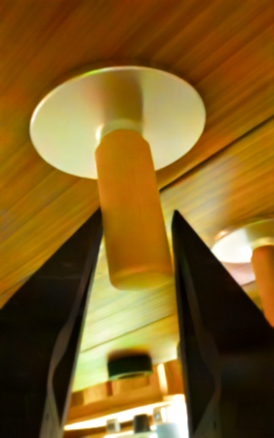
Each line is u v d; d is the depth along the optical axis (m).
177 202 0.256
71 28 0.145
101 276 0.340
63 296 0.132
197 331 0.134
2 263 0.295
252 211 0.280
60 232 0.268
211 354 0.118
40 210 0.242
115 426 2.143
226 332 0.122
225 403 0.112
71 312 0.128
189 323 0.155
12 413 0.107
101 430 2.640
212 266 0.147
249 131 0.210
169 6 0.143
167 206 0.258
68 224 0.261
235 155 0.222
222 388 0.110
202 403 0.145
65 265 0.142
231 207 0.271
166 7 0.143
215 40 0.158
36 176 0.214
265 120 0.205
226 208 0.271
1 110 0.173
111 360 0.627
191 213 0.270
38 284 0.135
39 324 0.118
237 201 0.265
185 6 0.144
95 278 0.342
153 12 0.144
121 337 0.519
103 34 0.149
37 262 0.301
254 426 0.109
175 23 0.149
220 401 0.112
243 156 0.224
